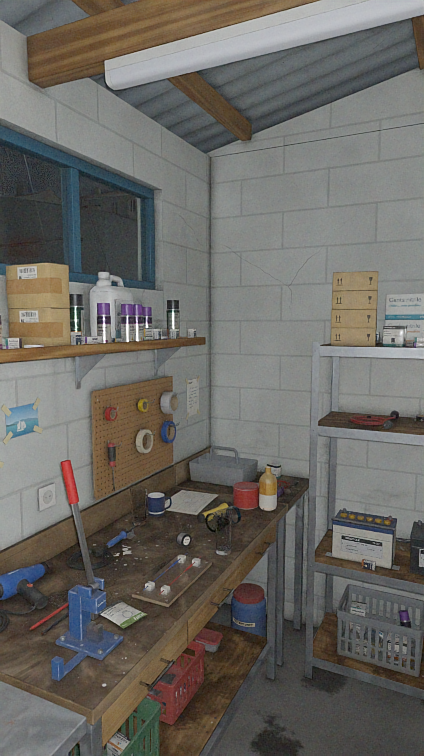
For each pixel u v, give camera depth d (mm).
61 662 1305
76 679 1307
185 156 2768
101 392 2185
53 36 1703
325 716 2373
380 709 2417
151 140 2467
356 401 2804
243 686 2282
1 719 1179
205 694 2231
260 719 2355
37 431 1891
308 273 2845
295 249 2863
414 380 2662
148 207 2570
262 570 3168
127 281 2427
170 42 1524
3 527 1774
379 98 2594
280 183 2860
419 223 2574
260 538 2208
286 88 2619
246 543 2097
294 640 2931
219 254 3068
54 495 1979
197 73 2301
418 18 2082
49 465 1959
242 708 2421
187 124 2840
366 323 2363
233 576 2032
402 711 2405
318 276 2823
